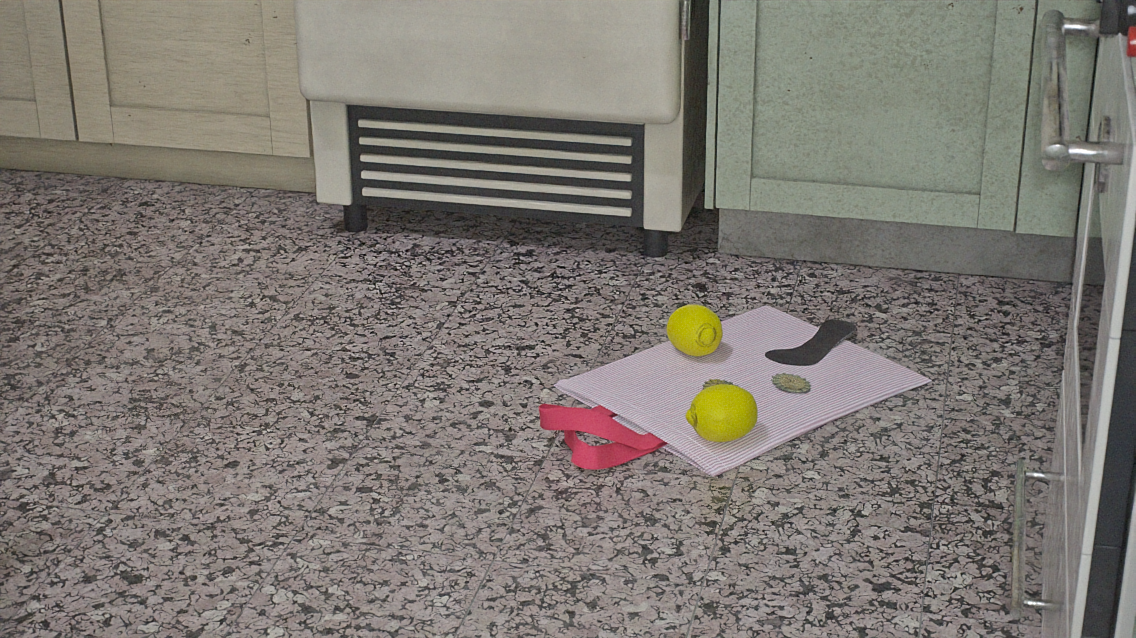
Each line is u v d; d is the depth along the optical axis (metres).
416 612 2.059
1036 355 2.643
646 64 2.754
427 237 3.075
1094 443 1.415
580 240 3.057
